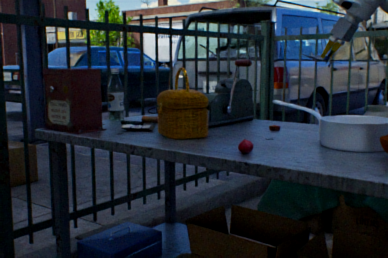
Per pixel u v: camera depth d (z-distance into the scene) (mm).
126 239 1803
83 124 1638
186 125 1484
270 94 3741
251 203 3405
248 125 1794
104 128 1731
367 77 3274
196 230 1479
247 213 1636
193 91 1527
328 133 1305
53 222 2227
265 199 2932
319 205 2711
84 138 1543
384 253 1349
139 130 1677
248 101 1926
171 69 2803
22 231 2101
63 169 1741
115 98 1921
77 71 1598
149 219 2677
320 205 2712
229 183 3460
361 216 2686
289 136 1526
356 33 3281
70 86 1589
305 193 2784
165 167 2244
